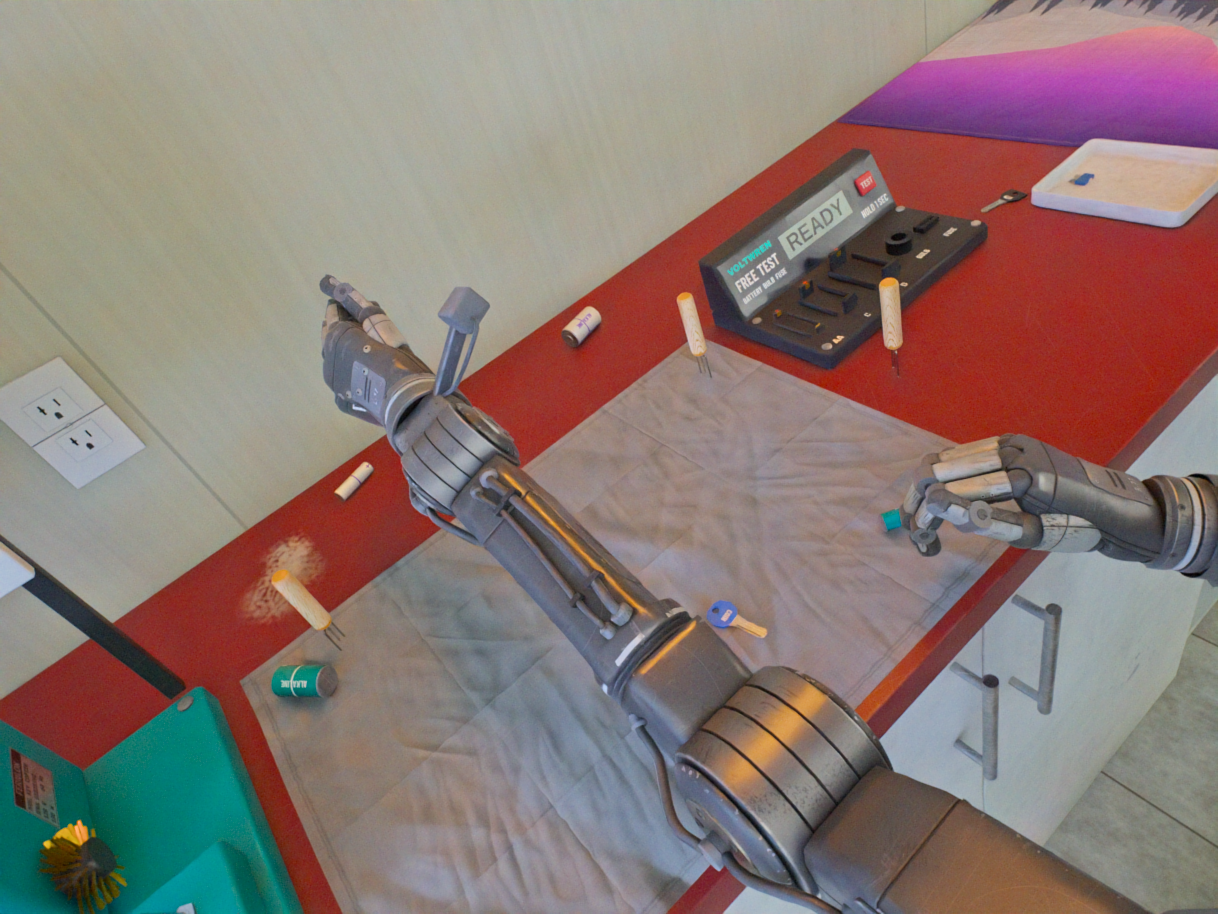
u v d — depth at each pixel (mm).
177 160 714
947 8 1257
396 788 589
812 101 1158
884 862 323
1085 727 1009
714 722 408
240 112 729
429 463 527
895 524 614
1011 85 1102
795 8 1073
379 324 632
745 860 378
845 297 800
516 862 522
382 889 537
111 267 716
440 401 571
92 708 751
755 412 772
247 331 806
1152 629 1021
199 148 721
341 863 559
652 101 992
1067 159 893
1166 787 1236
